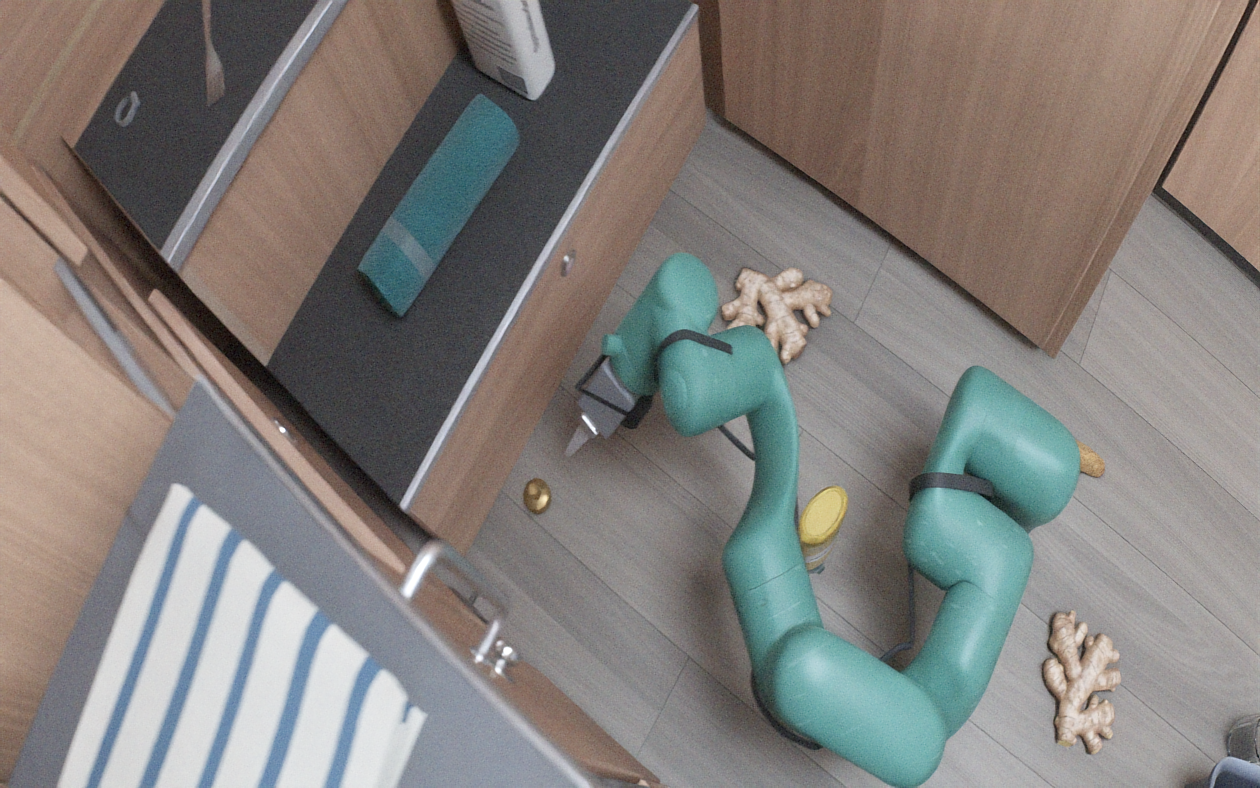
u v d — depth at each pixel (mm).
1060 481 929
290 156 1042
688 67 1298
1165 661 1135
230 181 936
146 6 1020
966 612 922
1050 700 1149
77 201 1054
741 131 1451
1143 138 834
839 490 1060
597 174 1173
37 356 333
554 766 344
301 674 352
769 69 1239
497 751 348
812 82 1194
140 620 371
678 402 925
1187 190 1242
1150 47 747
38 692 397
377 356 1137
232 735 353
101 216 1106
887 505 1257
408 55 1164
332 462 1379
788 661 844
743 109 1362
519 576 1294
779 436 981
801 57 1170
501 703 353
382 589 372
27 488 351
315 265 1172
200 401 409
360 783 338
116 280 850
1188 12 683
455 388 1111
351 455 1104
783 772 1175
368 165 1188
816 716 834
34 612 379
